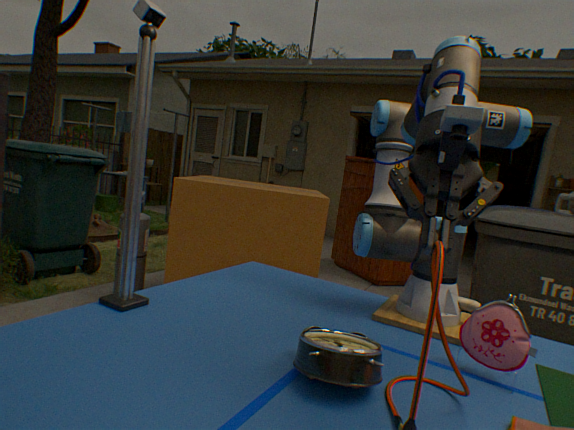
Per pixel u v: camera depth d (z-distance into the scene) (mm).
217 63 7899
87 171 3043
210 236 2362
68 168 2912
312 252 2377
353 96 6677
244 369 545
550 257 1418
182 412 436
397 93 6356
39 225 2852
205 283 897
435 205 448
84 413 413
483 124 596
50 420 396
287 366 569
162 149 8577
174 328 643
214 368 537
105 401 436
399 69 5783
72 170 2941
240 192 2332
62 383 458
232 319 713
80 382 465
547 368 679
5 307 2420
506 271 1484
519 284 1469
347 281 4120
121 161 7653
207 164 8094
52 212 2895
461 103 415
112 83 10023
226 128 7842
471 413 512
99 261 3244
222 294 839
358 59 8932
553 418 521
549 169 5499
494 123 595
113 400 440
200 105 8063
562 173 5305
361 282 4157
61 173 2878
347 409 484
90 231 4827
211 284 896
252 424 431
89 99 10391
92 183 3105
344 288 1010
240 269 1057
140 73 663
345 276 4318
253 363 565
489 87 5776
